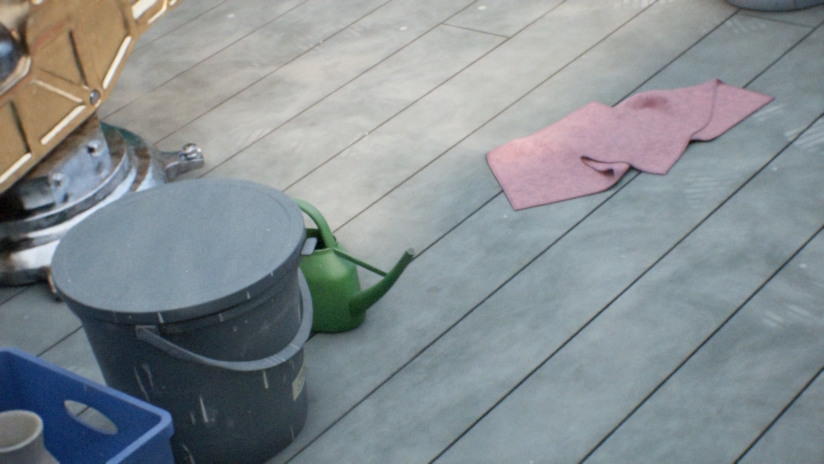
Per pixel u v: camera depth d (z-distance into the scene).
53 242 2.415
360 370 2.154
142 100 2.896
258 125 2.763
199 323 1.867
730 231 2.318
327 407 2.097
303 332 1.999
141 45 3.091
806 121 2.548
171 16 3.186
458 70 2.841
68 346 2.284
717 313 2.161
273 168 2.634
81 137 2.493
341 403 2.100
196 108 2.844
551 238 2.361
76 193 2.455
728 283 2.214
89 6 2.452
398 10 3.078
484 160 2.571
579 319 2.188
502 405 2.056
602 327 2.166
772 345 2.089
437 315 2.236
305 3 3.158
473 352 2.156
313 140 2.695
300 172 2.612
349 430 2.052
